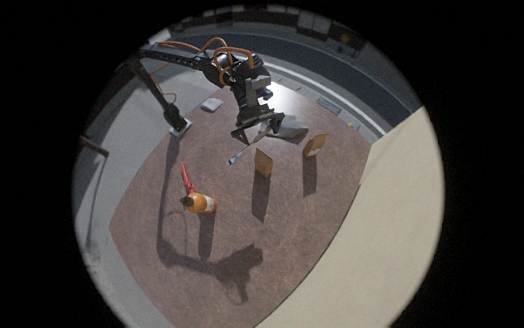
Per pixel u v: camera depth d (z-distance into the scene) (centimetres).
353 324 19.4
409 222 24.5
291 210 55.2
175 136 67.6
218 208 56.4
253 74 14.3
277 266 49.8
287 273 48.9
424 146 27.1
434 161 20.6
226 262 50.8
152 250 52.0
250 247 52.2
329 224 53.0
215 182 59.2
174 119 57.8
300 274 48.4
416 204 24.4
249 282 48.4
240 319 43.5
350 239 51.7
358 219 55.6
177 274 49.2
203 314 44.0
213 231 54.1
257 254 51.4
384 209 40.4
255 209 55.8
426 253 14.1
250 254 51.5
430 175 21.5
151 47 14.4
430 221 16.8
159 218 56.0
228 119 68.1
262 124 65.5
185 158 63.2
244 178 59.2
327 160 60.1
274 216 54.9
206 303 45.7
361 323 17.7
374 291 22.3
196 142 65.2
